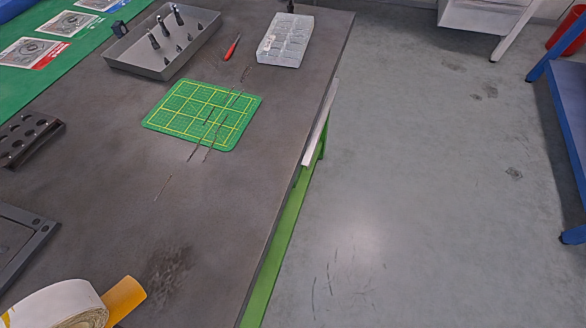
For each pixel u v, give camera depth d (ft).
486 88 5.901
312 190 4.587
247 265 1.389
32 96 2.147
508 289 3.676
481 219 4.238
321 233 4.166
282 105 2.032
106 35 2.616
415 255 3.953
